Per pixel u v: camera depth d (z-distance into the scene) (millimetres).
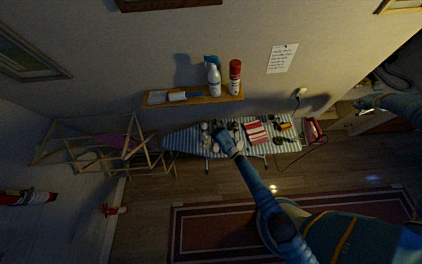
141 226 1667
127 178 1917
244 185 1828
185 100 874
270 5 554
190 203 1752
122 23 571
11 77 735
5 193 831
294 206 1385
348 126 1930
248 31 637
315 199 1725
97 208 1474
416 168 1850
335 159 1937
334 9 583
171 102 871
